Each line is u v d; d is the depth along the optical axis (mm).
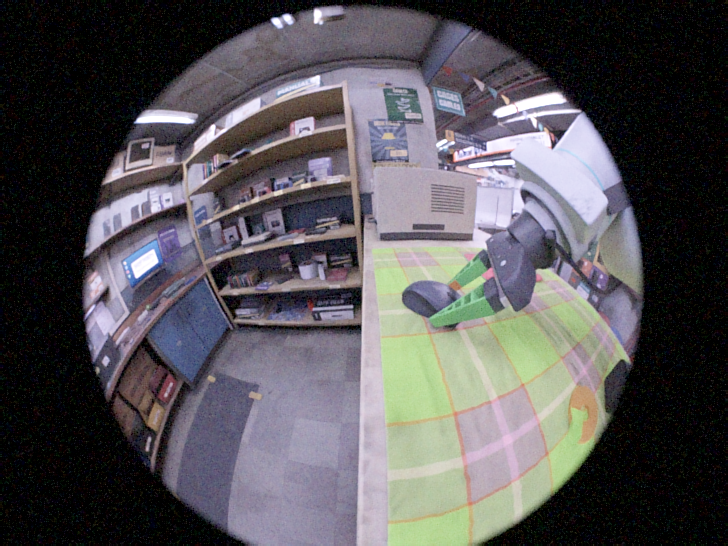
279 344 1319
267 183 991
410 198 454
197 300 1007
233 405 745
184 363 713
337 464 519
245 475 317
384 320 213
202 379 857
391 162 1036
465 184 410
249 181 1060
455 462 60
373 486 56
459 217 474
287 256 1369
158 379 472
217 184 868
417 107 731
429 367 145
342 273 1244
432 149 945
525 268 86
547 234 68
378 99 715
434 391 122
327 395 919
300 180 1019
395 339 183
